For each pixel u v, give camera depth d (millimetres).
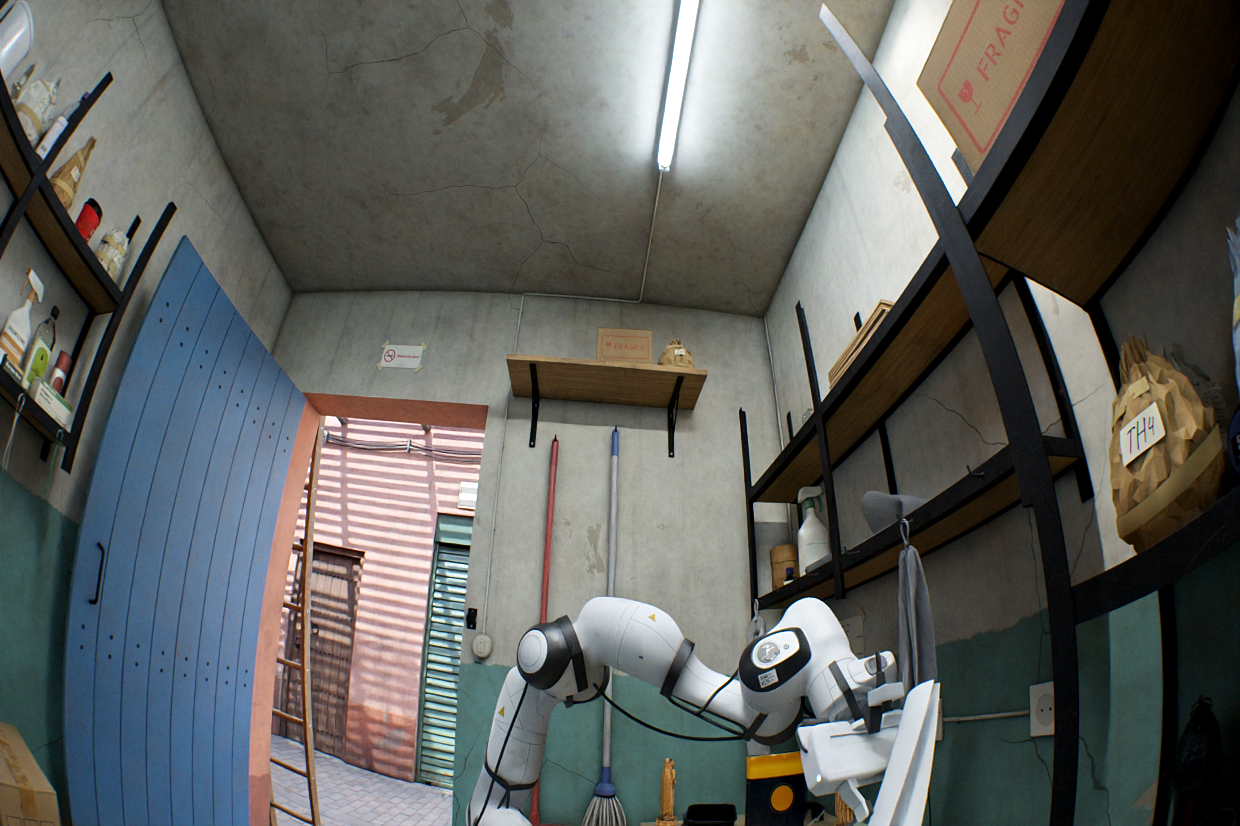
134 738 596
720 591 1585
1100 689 328
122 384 717
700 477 1752
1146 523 164
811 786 413
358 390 1785
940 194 422
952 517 645
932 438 890
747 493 1607
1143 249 290
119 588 669
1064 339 494
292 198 1490
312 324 1901
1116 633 323
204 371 1084
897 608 961
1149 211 245
